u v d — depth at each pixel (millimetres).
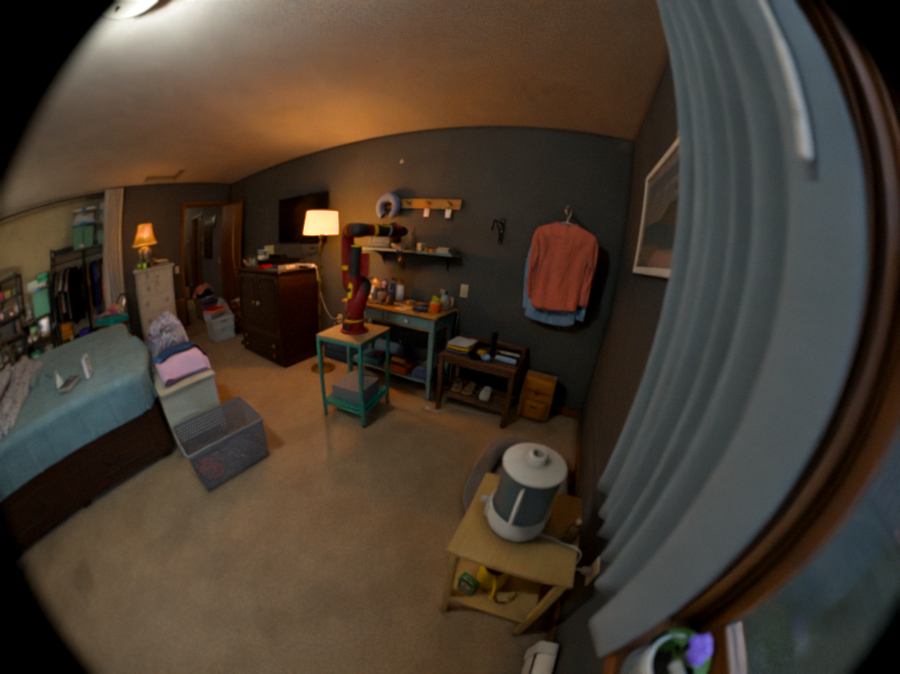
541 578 577
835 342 79
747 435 147
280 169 2798
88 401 542
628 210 1798
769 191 130
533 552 658
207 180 2691
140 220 1922
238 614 555
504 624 815
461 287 2466
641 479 377
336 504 1297
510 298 2352
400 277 2651
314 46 724
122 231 1718
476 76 1169
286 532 1041
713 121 193
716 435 210
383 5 524
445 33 764
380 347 2800
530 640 740
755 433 140
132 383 854
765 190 133
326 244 2855
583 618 591
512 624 815
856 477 85
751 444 141
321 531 1114
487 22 668
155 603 339
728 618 178
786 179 112
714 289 268
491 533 715
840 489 105
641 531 280
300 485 1348
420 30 734
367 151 2346
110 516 499
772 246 144
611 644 208
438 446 1914
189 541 734
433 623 797
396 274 2656
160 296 2245
